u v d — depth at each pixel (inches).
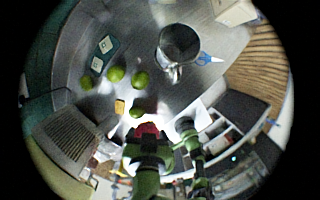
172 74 6.94
